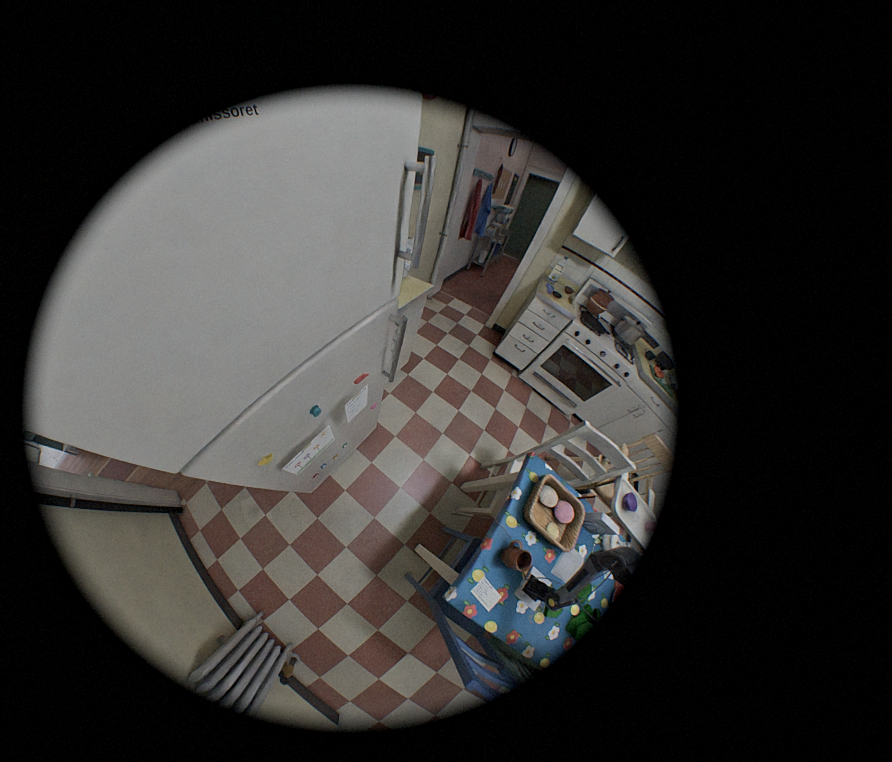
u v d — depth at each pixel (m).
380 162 0.190
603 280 0.863
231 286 0.201
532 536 0.536
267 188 0.144
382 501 1.335
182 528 1.224
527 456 0.715
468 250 2.554
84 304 0.089
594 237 0.635
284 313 0.293
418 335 2.102
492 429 1.531
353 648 0.838
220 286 0.191
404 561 1.124
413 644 0.824
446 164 0.977
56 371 0.090
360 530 1.247
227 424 0.349
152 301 0.142
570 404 1.358
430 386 1.771
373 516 1.289
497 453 1.427
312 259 0.258
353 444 1.323
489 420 1.573
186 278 0.155
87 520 0.561
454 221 1.566
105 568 0.486
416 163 0.201
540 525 0.540
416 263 0.370
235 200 0.133
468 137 0.750
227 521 1.286
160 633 0.464
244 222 0.157
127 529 0.774
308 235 0.224
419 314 1.254
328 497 1.369
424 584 1.033
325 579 1.091
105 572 0.472
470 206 1.545
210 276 0.174
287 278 0.253
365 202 0.236
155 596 0.611
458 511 1.224
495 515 0.843
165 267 0.132
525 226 2.783
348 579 1.087
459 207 1.435
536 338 1.365
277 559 1.159
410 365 1.898
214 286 0.185
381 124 0.138
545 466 0.658
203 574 1.030
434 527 1.217
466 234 1.875
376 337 0.588
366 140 0.151
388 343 0.686
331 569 1.124
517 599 0.433
